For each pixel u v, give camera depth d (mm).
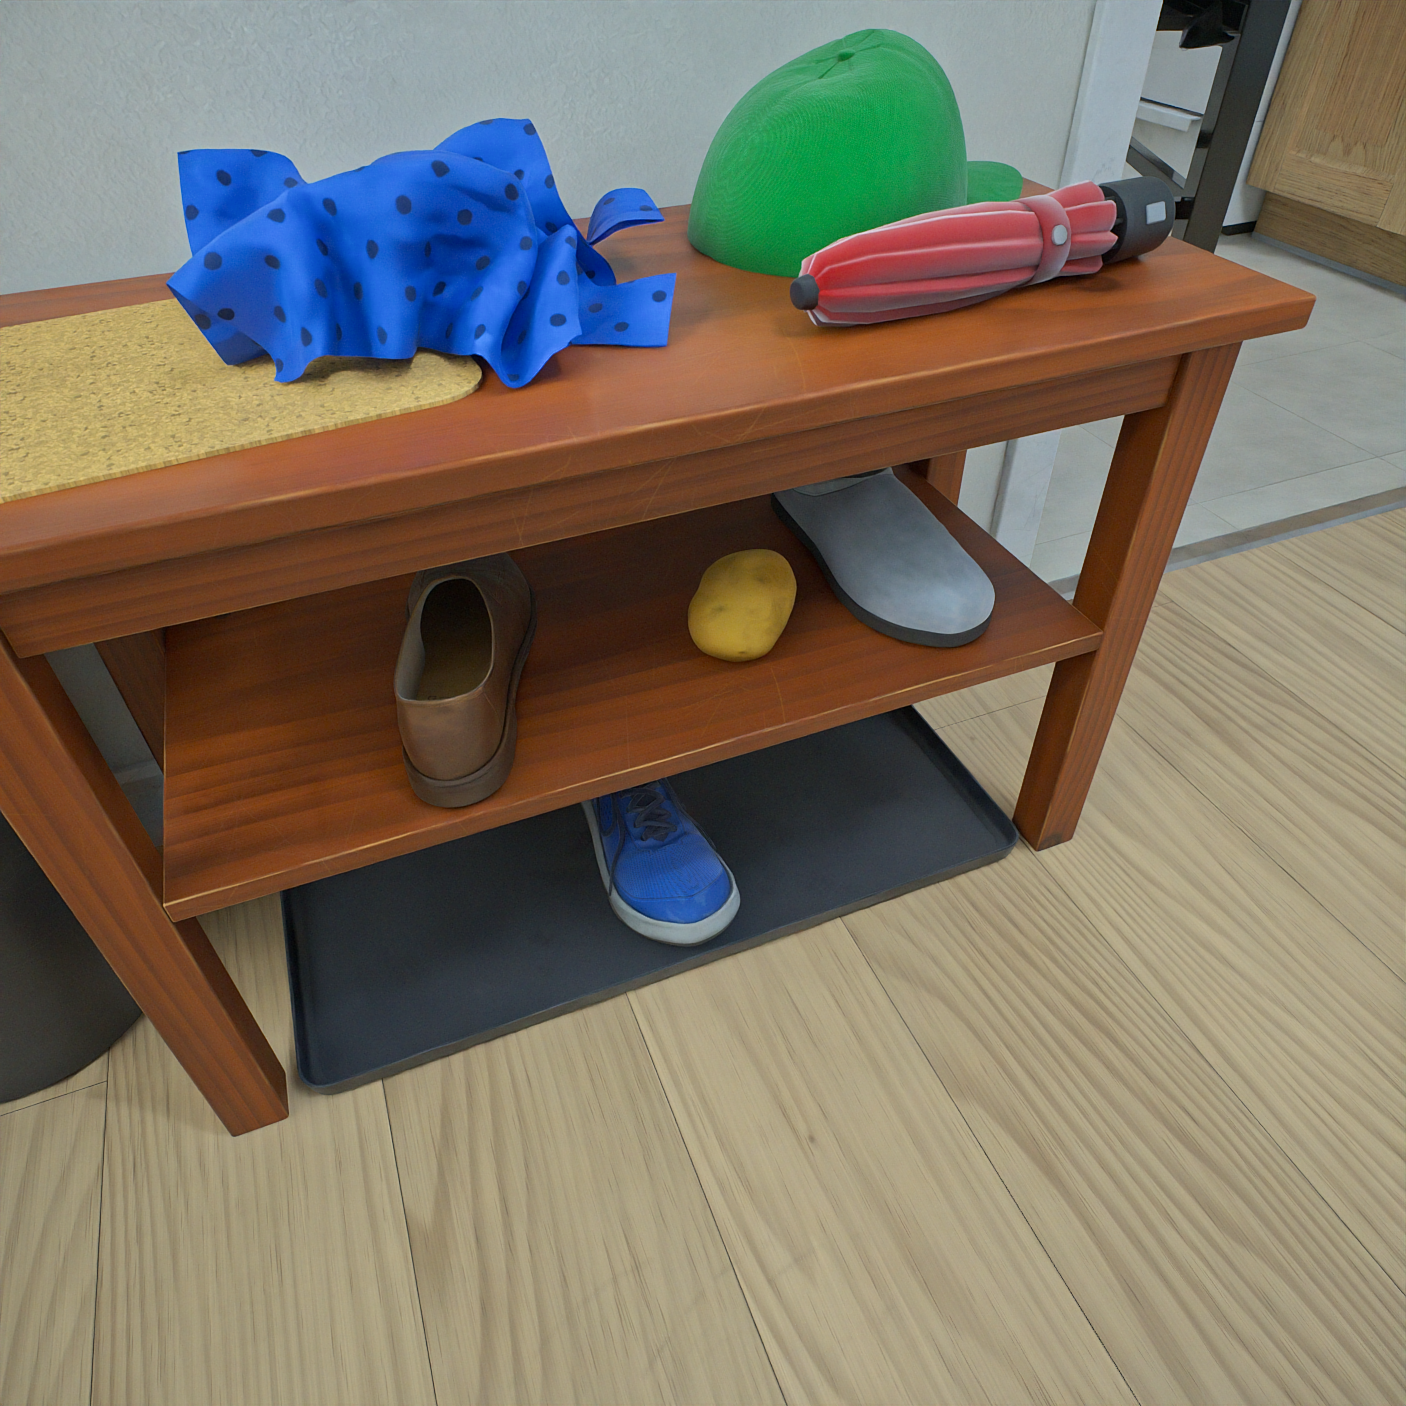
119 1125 678
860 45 575
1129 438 619
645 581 742
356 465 413
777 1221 625
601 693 647
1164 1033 717
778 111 563
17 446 425
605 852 808
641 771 599
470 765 555
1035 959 765
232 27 558
